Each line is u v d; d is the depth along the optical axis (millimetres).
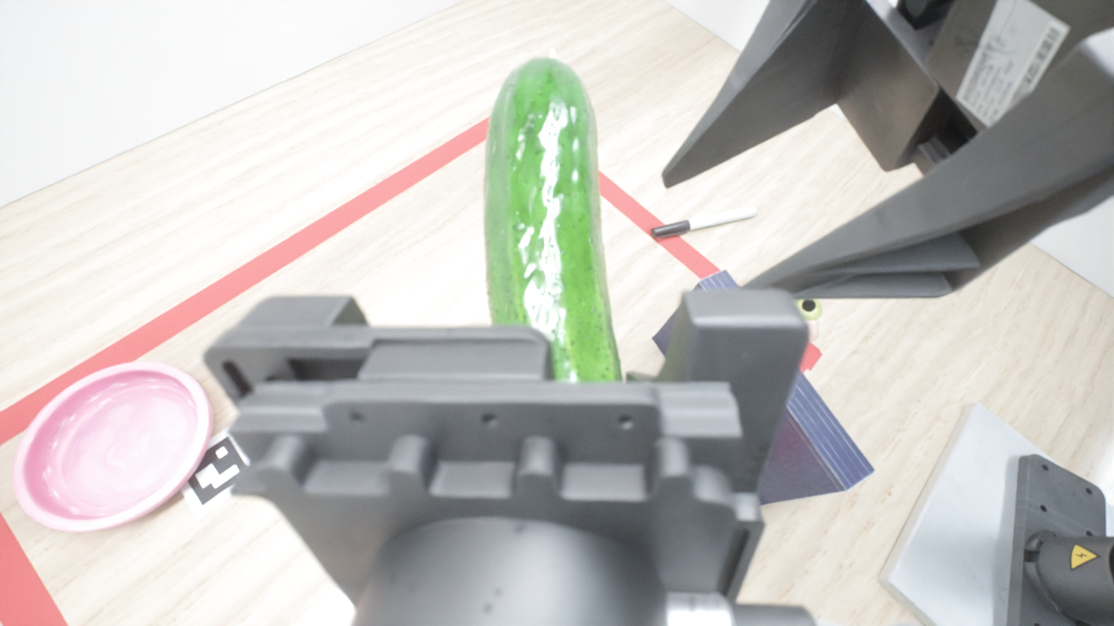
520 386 67
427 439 72
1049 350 519
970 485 423
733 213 538
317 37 560
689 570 81
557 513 72
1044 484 421
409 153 539
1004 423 455
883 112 171
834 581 388
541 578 68
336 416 70
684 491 67
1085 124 89
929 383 483
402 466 68
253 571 345
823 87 187
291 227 478
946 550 395
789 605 86
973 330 519
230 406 394
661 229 517
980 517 411
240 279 446
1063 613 372
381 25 610
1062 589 362
